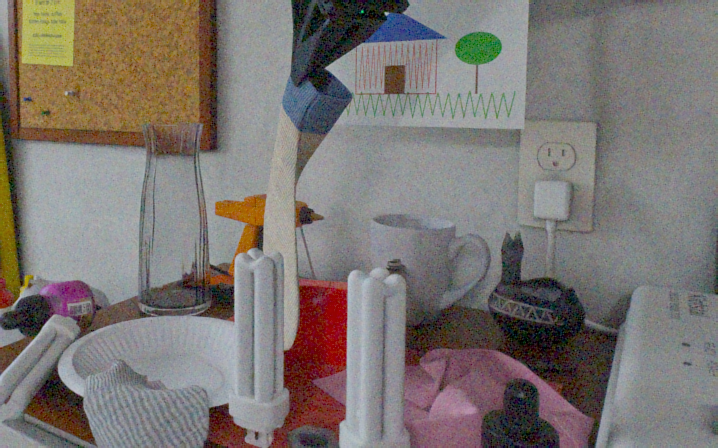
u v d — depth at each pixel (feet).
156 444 1.322
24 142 3.813
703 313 1.533
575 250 2.122
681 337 1.385
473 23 2.034
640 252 2.015
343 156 2.594
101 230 3.471
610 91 2.032
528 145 2.170
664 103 1.951
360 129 2.542
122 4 3.207
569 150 2.095
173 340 1.886
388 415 1.185
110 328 1.850
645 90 1.977
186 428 1.342
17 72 3.730
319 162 2.660
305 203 2.450
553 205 2.069
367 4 1.436
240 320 1.334
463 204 2.326
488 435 1.051
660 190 1.972
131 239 3.341
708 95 1.887
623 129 2.018
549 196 2.074
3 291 3.499
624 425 1.026
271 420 1.314
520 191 2.195
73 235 3.610
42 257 3.789
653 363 1.251
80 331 1.986
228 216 2.572
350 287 1.199
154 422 1.346
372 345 1.152
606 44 2.029
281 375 1.363
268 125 2.795
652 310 1.558
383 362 1.191
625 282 2.044
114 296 3.447
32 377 1.540
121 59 3.238
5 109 3.899
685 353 1.299
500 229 2.257
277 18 2.730
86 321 1.962
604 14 2.027
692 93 1.909
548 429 1.048
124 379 1.478
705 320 1.488
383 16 1.519
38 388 1.605
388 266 1.845
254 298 1.371
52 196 3.695
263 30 2.776
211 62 2.893
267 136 2.802
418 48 2.143
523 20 1.948
